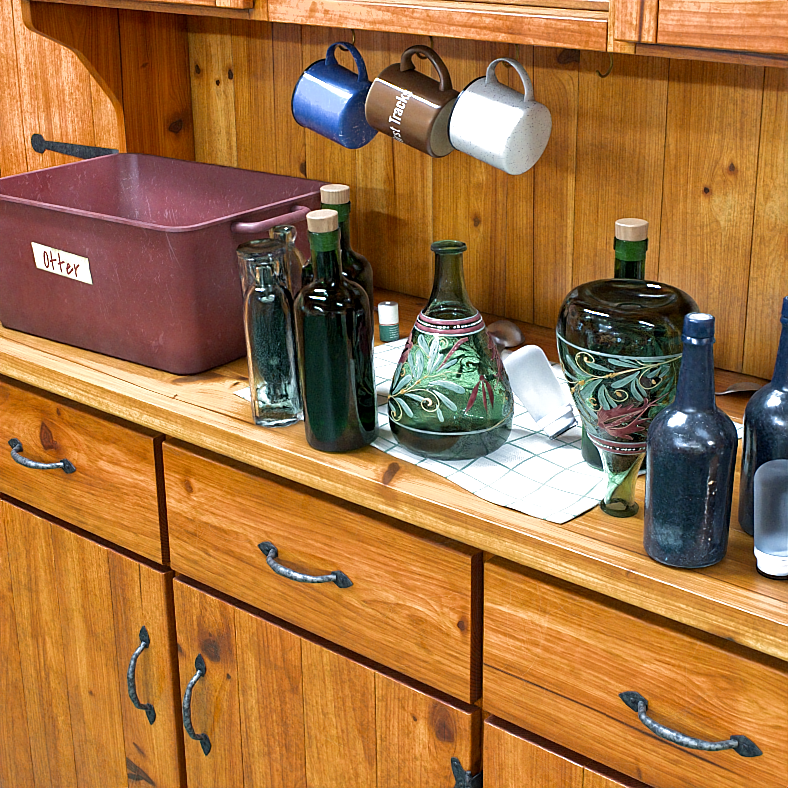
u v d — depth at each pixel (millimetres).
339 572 1554
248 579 1667
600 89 1771
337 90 1688
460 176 1954
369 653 1560
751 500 1318
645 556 1298
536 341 1874
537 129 1562
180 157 2279
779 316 1693
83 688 1979
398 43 1963
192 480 1687
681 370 1240
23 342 1892
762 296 1700
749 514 1324
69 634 1965
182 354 1749
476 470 1481
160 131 2237
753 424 1295
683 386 1239
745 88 1644
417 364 1475
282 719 1696
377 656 1552
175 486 1713
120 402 1716
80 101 2453
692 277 1756
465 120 1559
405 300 2053
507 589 1398
